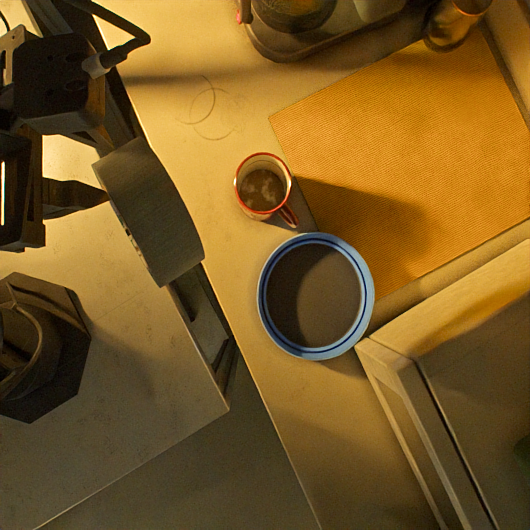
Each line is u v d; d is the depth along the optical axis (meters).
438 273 0.798
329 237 0.777
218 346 1.549
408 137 0.802
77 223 0.789
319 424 0.790
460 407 0.539
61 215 0.411
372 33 0.811
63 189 0.375
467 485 0.538
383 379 0.641
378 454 0.789
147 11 0.810
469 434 0.538
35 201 0.354
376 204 0.799
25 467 0.776
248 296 0.796
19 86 0.286
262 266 0.798
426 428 0.540
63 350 0.773
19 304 0.752
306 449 0.789
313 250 0.793
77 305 0.785
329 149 0.801
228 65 0.808
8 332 0.701
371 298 0.772
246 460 1.686
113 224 0.789
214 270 0.797
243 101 0.806
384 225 0.798
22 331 0.701
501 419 0.538
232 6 0.811
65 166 0.792
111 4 0.810
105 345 0.783
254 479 1.684
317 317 0.789
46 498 0.775
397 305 0.797
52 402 0.771
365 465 0.788
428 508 0.786
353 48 0.810
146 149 0.417
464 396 0.539
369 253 0.796
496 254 0.800
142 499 1.680
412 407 0.542
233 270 0.797
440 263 0.796
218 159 0.803
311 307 0.789
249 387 1.694
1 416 0.779
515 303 0.543
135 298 0.785
